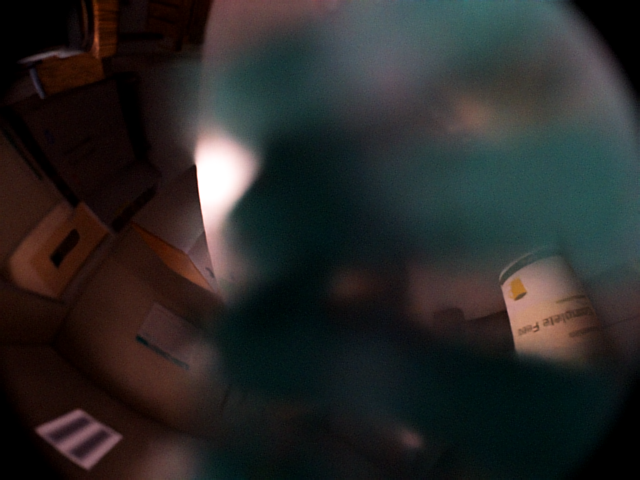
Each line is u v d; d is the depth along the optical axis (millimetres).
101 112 439
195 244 860
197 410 1213
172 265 1166
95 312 1032
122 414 621
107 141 612
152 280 1693
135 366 1084
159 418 914
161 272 1812
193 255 872
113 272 1383
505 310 221
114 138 660
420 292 238
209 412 1269
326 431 433
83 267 1042
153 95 672
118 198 980
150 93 654
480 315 262
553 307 68
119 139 711
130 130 758
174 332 1566
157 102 724
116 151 741
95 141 513
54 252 755
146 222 785
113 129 609
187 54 282
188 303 1849
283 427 398
